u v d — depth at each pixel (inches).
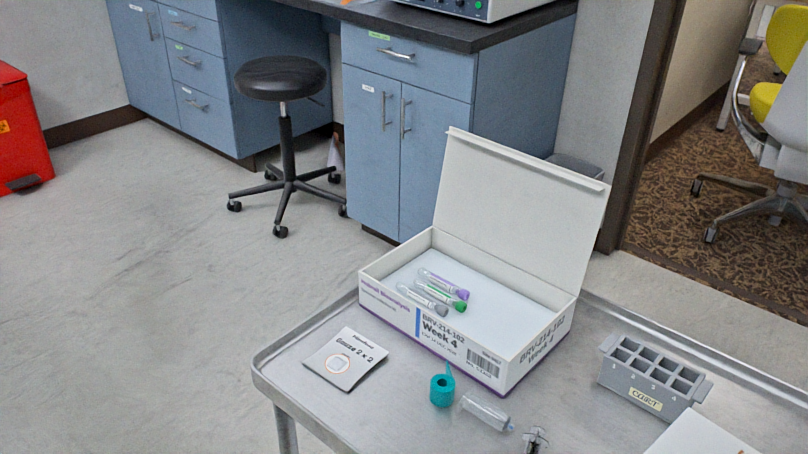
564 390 28.52
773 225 103.71
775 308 85.87
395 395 28.11
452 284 32.38
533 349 28.53
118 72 127.74
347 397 27.97
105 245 95.76
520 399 28.04
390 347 30.64
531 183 30.56
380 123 82.96
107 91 127.48
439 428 26.63
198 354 76.84
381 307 31.78
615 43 81.80
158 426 67.74
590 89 86.78
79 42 119.74
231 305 84.59
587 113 88.57
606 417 27.27
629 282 90.26
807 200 98.88
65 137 124.28
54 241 96.42
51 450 64.98
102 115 128.41
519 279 32.43
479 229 33.39
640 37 79.36
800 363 77.27
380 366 29.58
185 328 80.67
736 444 21.47
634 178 90.02
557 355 30.38
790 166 90.75
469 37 68.07
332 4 78.94
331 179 112.53
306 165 118.68
